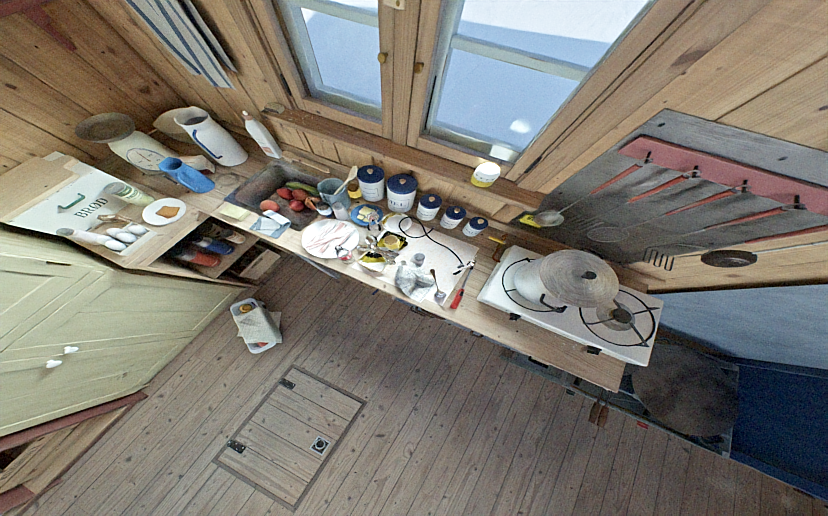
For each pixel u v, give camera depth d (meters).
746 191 0.384
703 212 0.497
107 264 0.853
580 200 0.550
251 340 1.413
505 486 1.256
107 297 0.874
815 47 0.263
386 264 0.794
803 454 0.789
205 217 0.957
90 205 0.814
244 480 1.239
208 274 1.221
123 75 0.840
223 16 0.545
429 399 1.407
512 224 0.843
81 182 0.761
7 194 0.706
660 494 1.258
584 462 1.305
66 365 0.902
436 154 0.678
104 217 0.821
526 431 1.356
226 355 1.475
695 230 0.547
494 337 0.742
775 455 0.833
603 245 0.739
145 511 1.182
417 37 0.423
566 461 1.305
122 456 1.265
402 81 0.509
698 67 0.313
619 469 1.297
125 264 0.807
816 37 0.257
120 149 0.828
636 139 0.412
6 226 0.783
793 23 0.255
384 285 0.801
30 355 0.777
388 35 0.437
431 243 0.868
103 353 0.996
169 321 1.204
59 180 0.731
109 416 1.255
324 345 1.512
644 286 0.823
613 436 1.356
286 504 1.205
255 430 1.326
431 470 1.275
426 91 0.512
